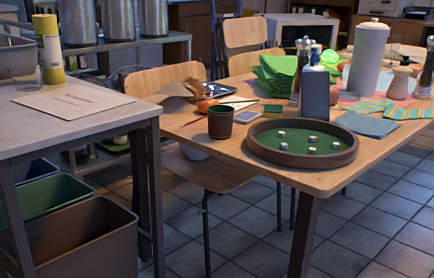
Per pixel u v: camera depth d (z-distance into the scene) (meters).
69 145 0.888
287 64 1.563
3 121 0.915
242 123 1.239
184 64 1.730
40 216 1.212
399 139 1.152
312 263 1.675
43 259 1.231
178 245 1.765
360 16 4.487
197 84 1.396
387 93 1.517
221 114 1.082
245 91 1.570
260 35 2.785
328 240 1.822
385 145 1.110
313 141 1.096
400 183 2.322
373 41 1.433
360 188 2.260
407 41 4.256
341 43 5.228
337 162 0.966
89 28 1.810
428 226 1.935
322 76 1.236
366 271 1.637
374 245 1.793
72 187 1.439
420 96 1.516
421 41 3.882
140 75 1.569
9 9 2.994
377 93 1.579
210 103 1.286
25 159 0.826
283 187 2.256
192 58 4.491
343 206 2.084
